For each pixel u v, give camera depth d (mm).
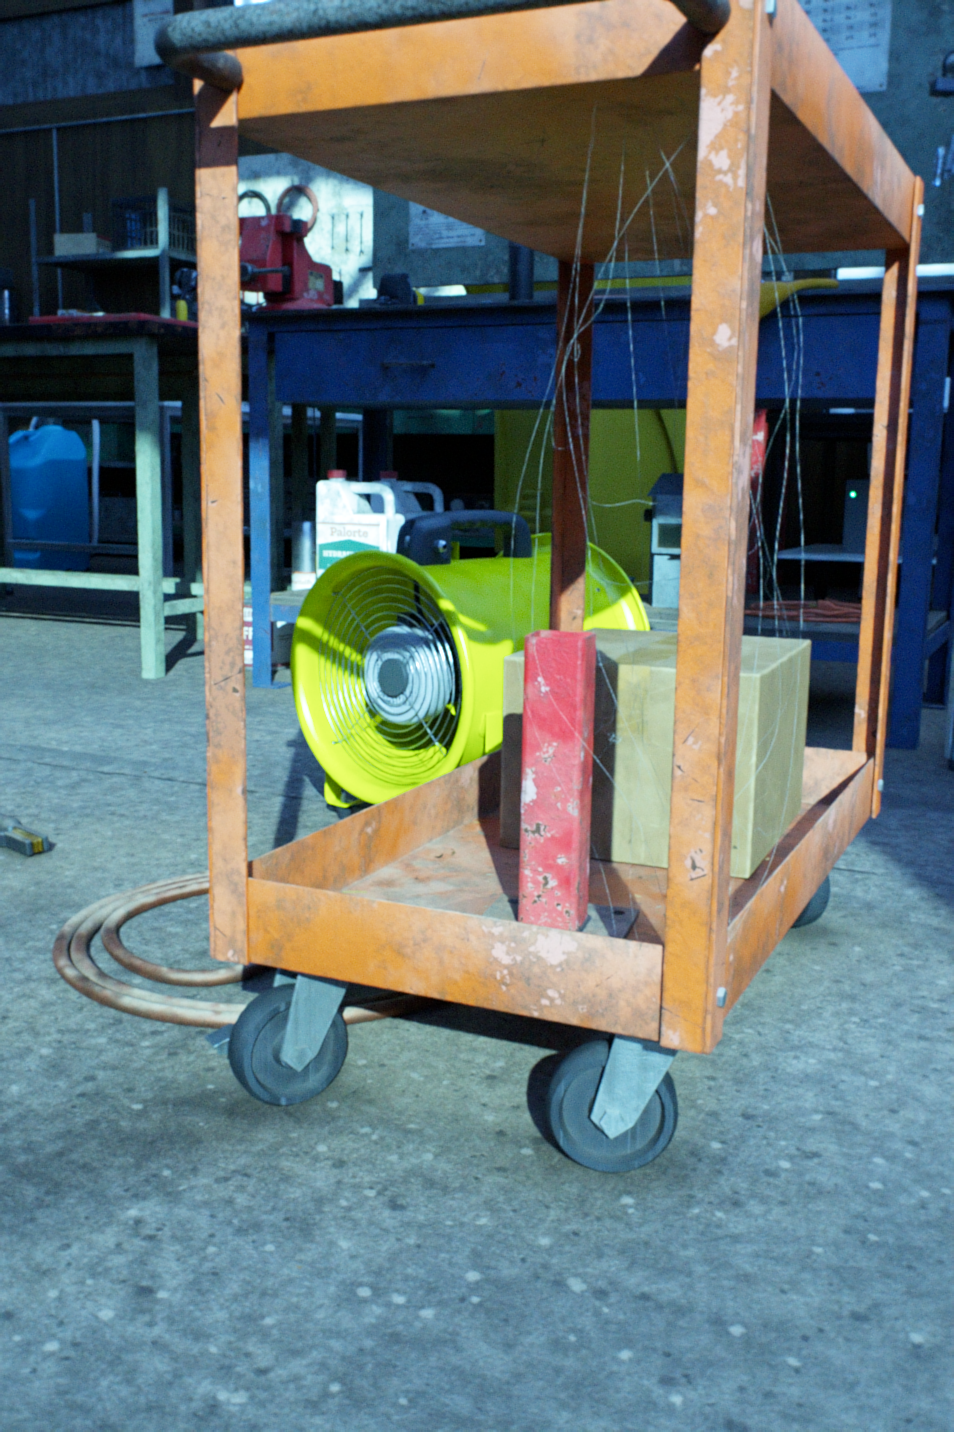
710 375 863
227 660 1052
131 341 3262
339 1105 1146
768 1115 1140
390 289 2973
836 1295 893
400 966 1035
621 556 4560
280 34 851
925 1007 1376
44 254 7936
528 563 2036
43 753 2497
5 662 3602
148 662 3367
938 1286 904
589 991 972
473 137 1025
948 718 2467
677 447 4537
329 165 1129
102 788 2238
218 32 864
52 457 6309
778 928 1149
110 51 7762
